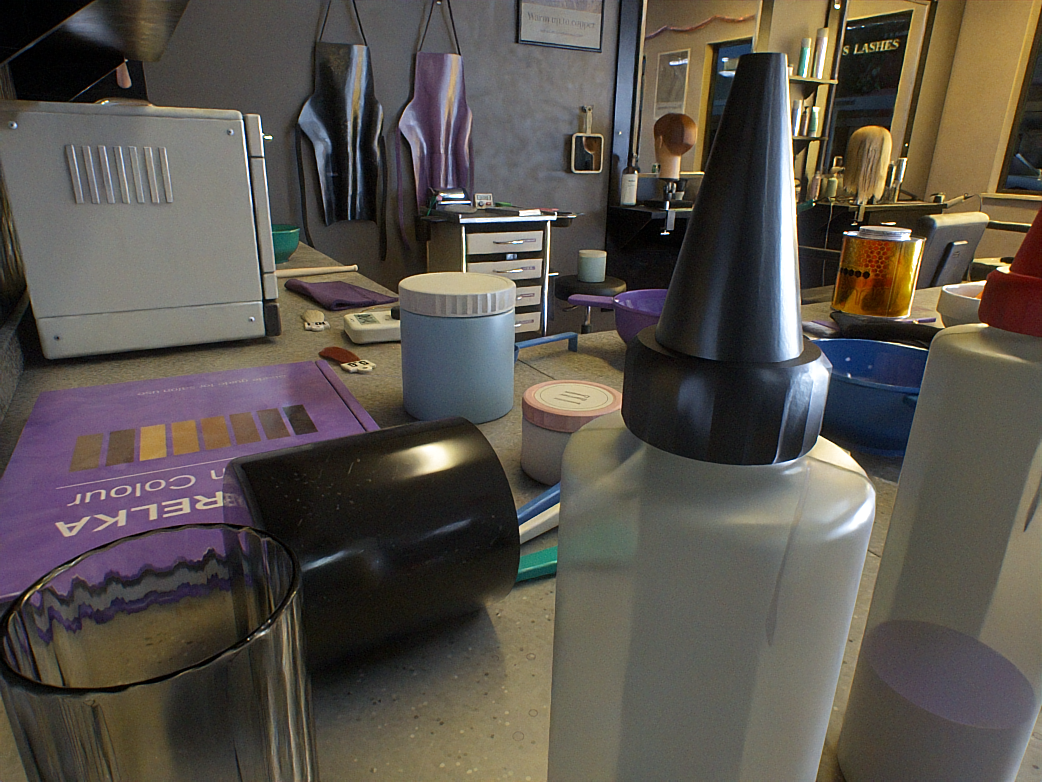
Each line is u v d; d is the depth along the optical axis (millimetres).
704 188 94
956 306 749
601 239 3443
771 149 89
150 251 638
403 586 251
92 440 428
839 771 235
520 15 2863
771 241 91
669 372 95
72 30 795
